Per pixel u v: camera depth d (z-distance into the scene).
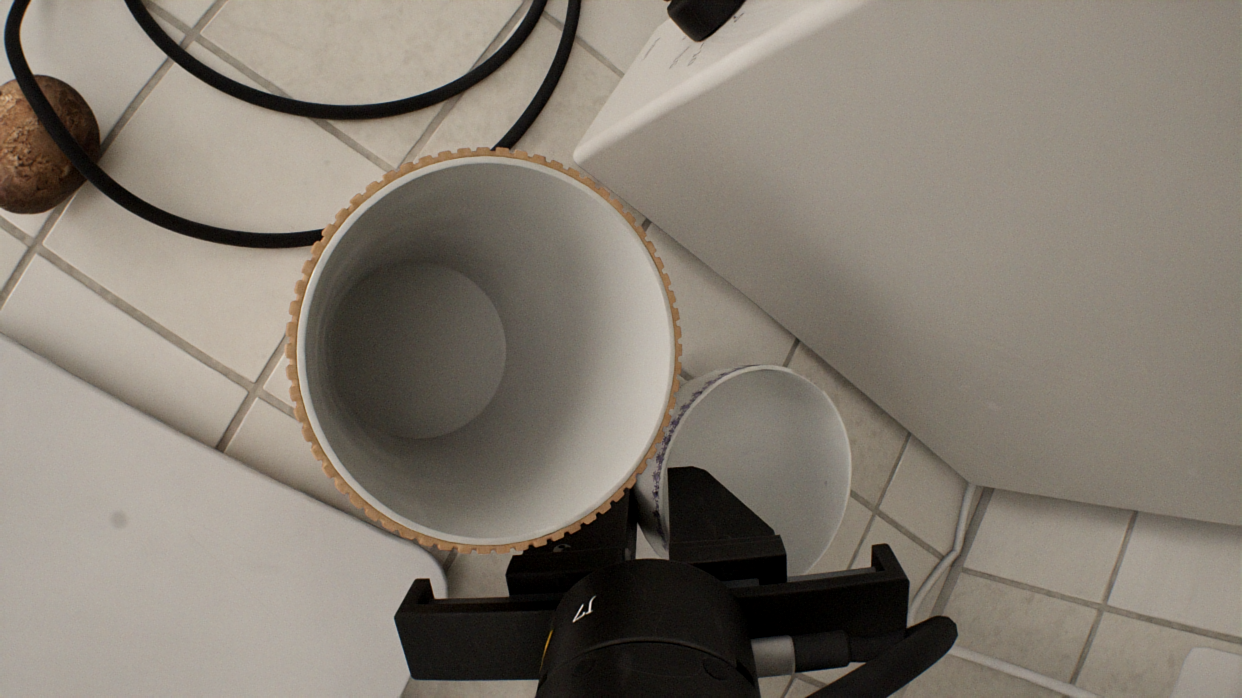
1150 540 0.312
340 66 0.266
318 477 0.262
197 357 0.245
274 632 0.237
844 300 0.271
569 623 0.177
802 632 0.195
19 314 0.217
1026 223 0.173
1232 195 0.122
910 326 0.261
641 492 0.272
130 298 0.234
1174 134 0.120
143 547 0.219
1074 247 0.170
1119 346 0.194
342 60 0.267
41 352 0.220
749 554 0.203
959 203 0.183
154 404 0.238
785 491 0.324
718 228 0.273
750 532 0.229
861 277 0.249
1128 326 0.183
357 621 0.249
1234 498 0.226
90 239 0.228
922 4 0.132
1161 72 0.111
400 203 0.185
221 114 0.247
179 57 0.235
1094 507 0.351
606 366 0.225
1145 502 0.276
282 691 0.237
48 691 0.201
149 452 0.221
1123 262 0.163
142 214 0.222
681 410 0.267
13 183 0.192
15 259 0.216
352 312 0.266
